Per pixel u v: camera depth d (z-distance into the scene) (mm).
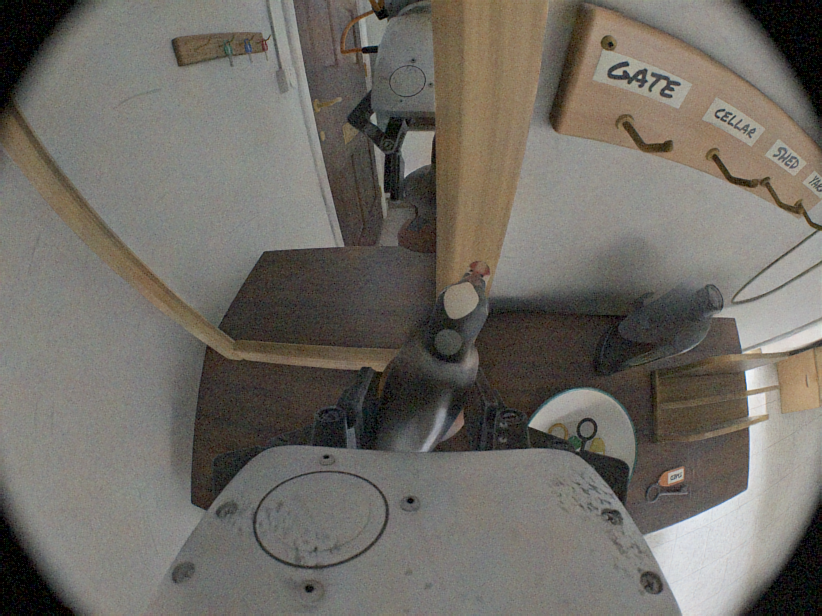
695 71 57
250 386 354
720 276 241
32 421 115
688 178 133
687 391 278
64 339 175
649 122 95
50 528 88
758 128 60
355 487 55
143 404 295
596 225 209
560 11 68
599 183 164
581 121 109
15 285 107
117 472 222
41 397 134
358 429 109
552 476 56
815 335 504
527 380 327
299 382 351
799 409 610
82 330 203
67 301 180
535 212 207
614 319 340
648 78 73
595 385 314
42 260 141
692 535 698
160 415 326
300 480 56
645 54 63
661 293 313
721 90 57
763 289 241
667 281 279
